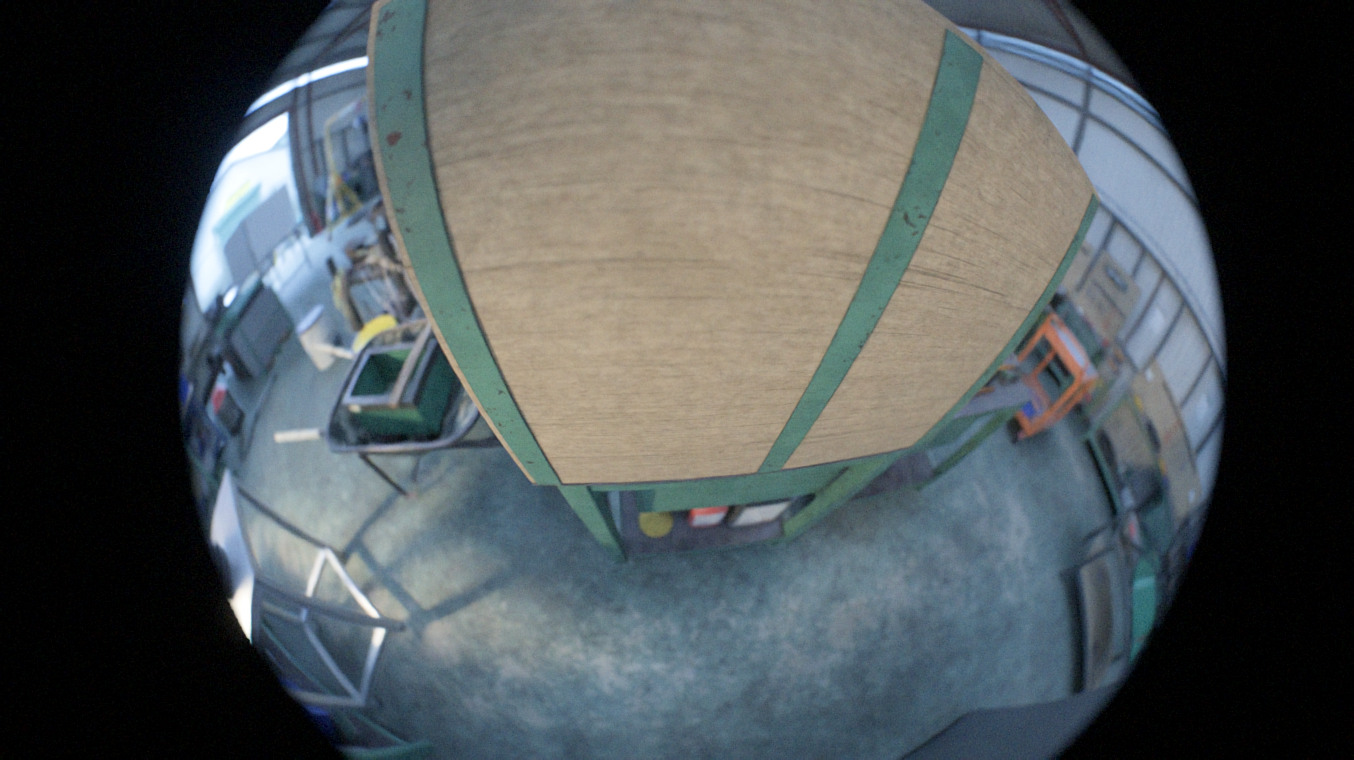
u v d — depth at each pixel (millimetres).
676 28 97
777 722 697
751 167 164
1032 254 220
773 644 929
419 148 106
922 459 1347
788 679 828
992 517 1300
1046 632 692
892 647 888
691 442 393
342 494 899
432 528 993
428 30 52
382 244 1094
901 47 97
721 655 893
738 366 297
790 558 1173
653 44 102
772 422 385
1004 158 144
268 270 2171
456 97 95
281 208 1124
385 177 109
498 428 318
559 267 195
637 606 990
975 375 394
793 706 744
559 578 1008
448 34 61
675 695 768
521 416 307
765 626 979
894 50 100
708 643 922
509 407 293
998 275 242
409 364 810
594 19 85
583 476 434
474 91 97
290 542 526
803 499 1356
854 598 1056
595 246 189
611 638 890
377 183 4862
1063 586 872
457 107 100
